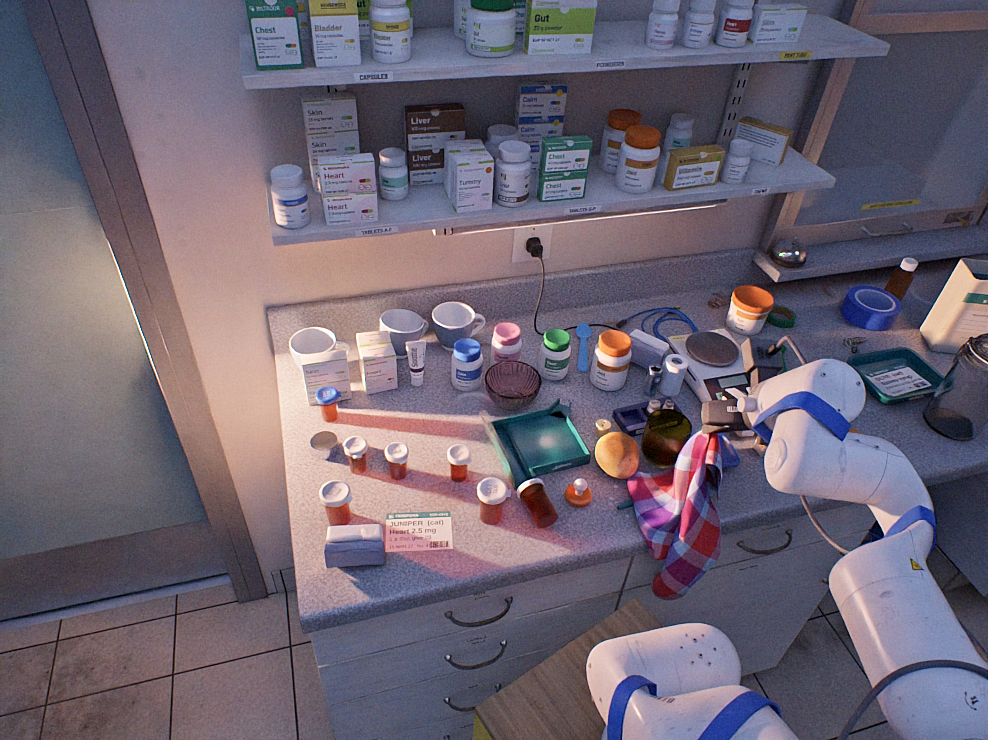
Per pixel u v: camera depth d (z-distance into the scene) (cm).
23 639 186.3
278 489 172.3
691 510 108.4
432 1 109.6
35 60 107.8
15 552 174.1
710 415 90.7
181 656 184.7
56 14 96.0
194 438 152.5
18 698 174.8
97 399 151.4
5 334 135.7
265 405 153.6
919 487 69.8
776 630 161.3
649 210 125.1
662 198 122.3
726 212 154.8
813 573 145.5
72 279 132.3
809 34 117.3
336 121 110.8
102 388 150.0
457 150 112.4
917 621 56.3
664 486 118.3
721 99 135.7
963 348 127.4
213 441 154.6
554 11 99.0
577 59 101.7
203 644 187.4
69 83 101.9
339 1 89.8
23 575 180.0
